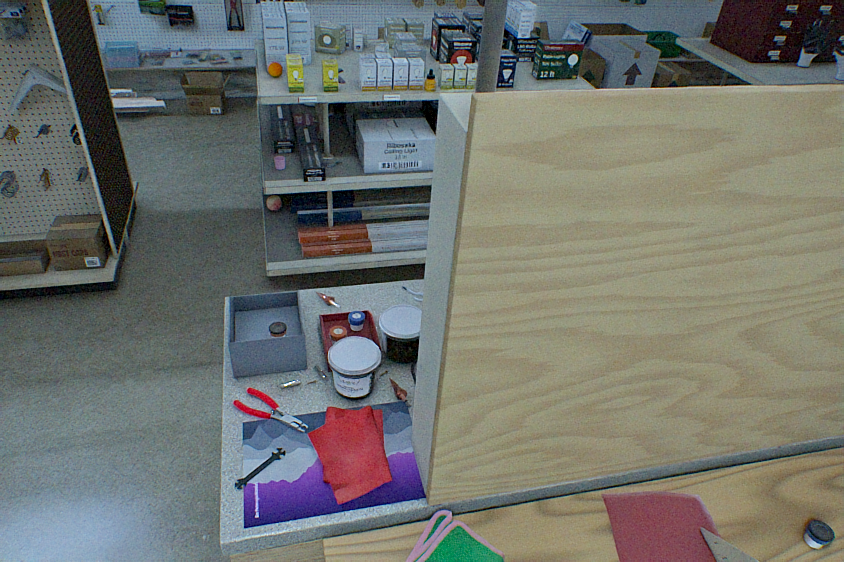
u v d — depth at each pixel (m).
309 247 2.833
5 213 2.825
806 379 1.016
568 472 1.021
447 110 0.686
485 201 0.663
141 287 2.826
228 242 3.159
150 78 4.527
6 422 2.180
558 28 5.311
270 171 2.729
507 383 0.851
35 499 1.950
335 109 3.317
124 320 2.641
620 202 0.705
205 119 4.377
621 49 4.800
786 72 3.185
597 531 0.970
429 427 0.925
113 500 1.963
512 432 0.921
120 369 2.413
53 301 2.713
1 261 2.713
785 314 0.900
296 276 2.962
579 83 2.848
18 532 1.860
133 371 2.409
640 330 0.848
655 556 0.941
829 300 0.903
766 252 0.811
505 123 0.612
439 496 0.978
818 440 1.150
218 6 4.615
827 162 0.740
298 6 2.771
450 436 0.893
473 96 0.598
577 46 2.796
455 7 5.011
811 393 1.046
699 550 0.954
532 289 0.756
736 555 0.943
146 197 3.469
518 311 0.773
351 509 0.974
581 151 0.652
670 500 1.022
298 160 2.831
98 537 1.862
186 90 4.302
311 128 2.973
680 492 1.038
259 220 3.345
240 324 1.301
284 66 2.712
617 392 0.920
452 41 2.694
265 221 3.057
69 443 2.125
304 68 2.788
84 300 2.730
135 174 3.674
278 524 0.947
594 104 0.622
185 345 2.541
